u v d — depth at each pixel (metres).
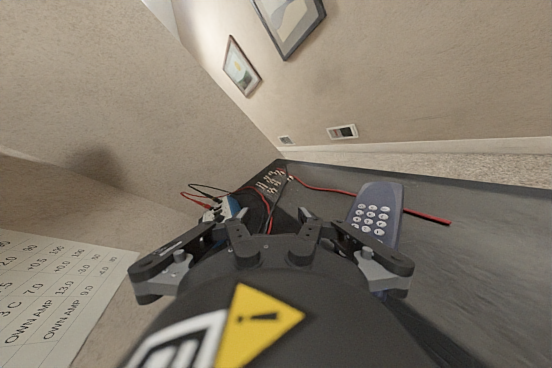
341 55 0.865
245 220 0.137
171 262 0.070
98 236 0.230
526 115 0.630
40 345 0.119
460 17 0.528
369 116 1.100
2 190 0.202
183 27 1.545
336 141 1.622
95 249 0.209
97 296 0.167
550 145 0.654
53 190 0.252
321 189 0.243
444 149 0.957
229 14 1.083
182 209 0.471
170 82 0.337
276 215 0.262
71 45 0.259
